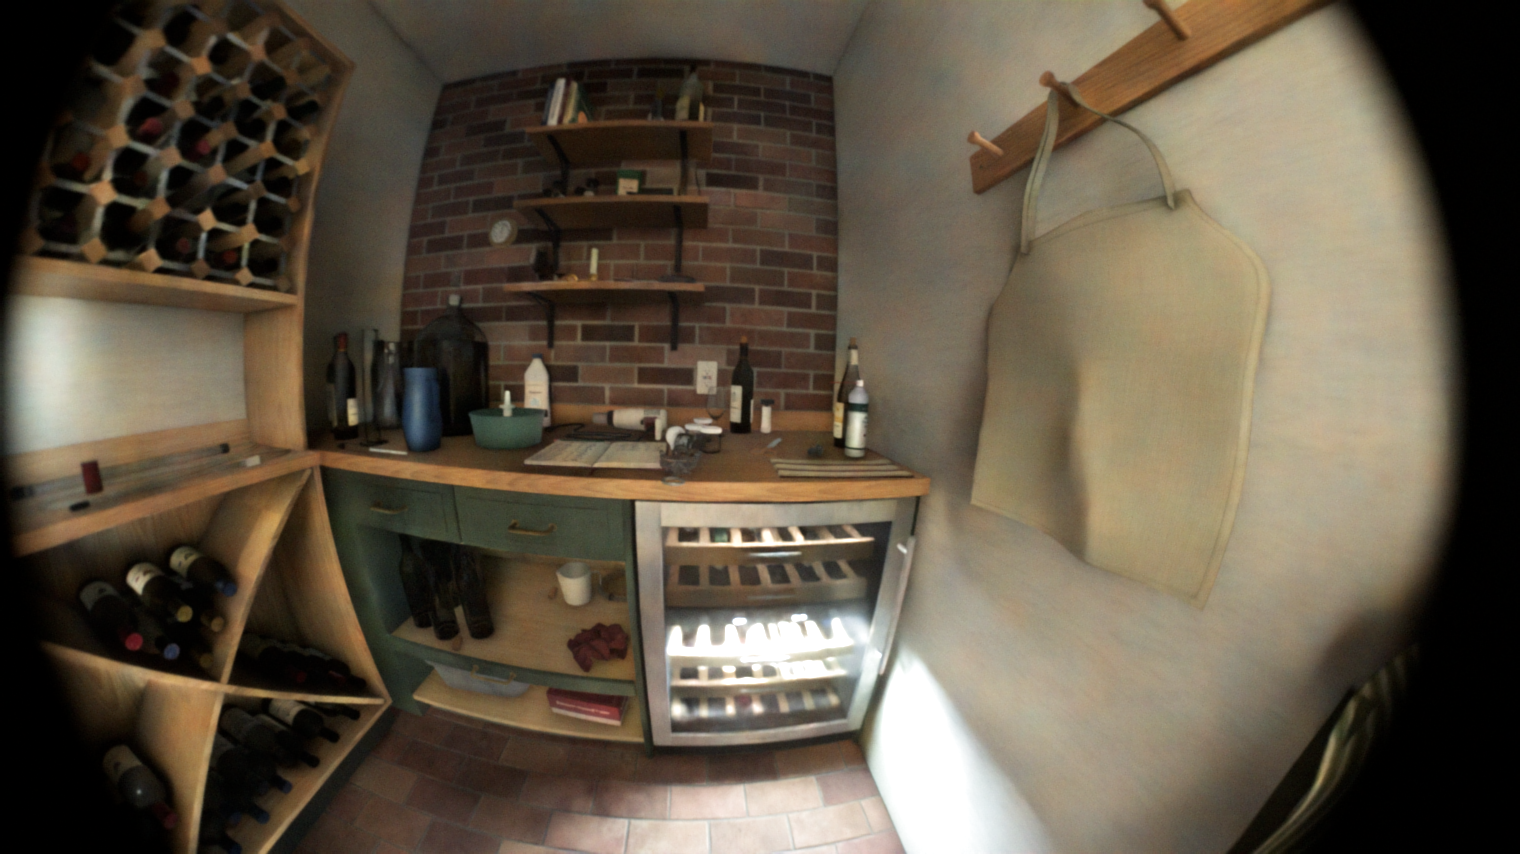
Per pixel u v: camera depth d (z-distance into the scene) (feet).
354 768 1.367
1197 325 0.552
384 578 2.214
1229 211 0.455
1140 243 0.712
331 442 2.062
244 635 1.170
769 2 2.677
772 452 2.961
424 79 2.890
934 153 2.034
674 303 3.850
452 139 3.400
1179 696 0.490
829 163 3.912
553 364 3.896
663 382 4.025
